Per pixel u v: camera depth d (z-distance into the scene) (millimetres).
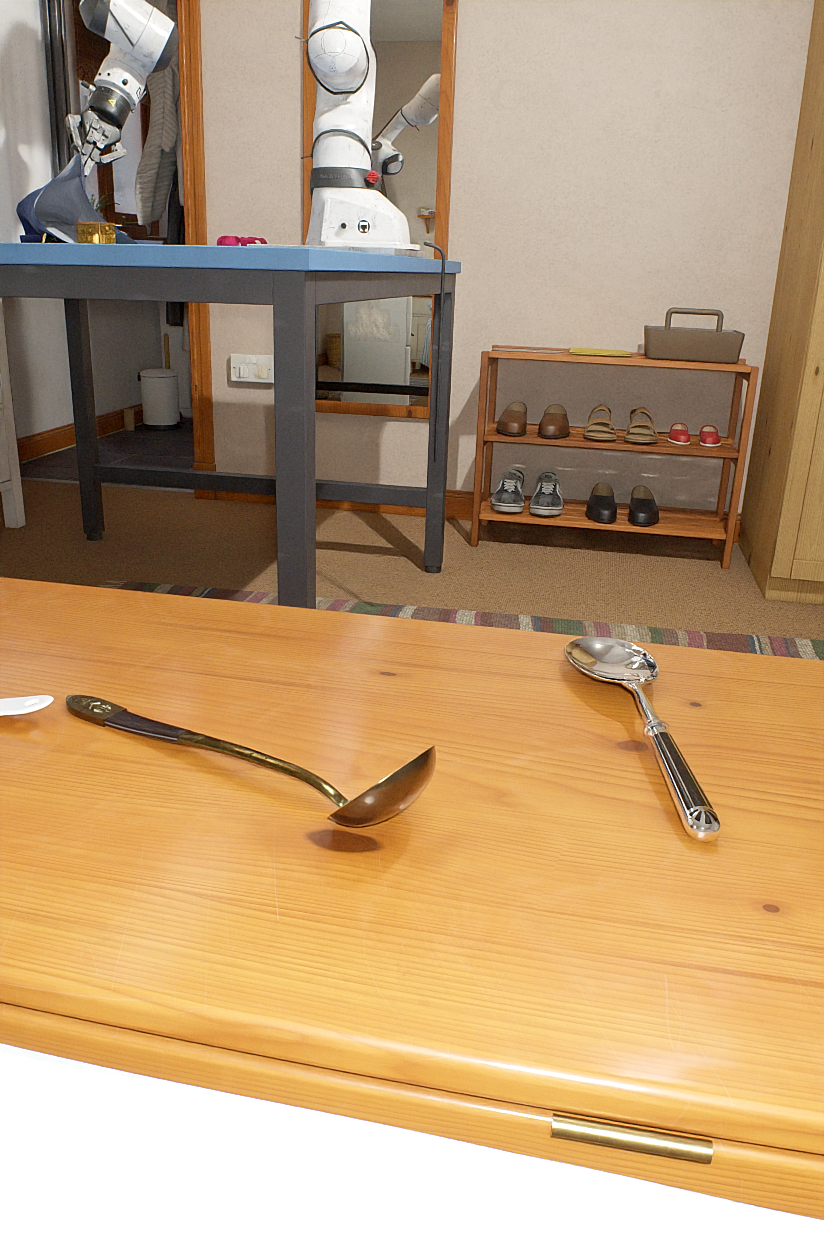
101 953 401
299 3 2614
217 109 2758
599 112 2562
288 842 485
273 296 1198
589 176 2624
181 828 493
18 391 3622
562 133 2599
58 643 724
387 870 465
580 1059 355
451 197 2716
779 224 2568
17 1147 192
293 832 494
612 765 572
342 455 3051
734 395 2687
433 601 2279
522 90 2581
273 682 670
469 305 2811
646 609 2275
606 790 544
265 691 655
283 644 737
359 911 434
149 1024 380
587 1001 384
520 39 2538
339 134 1672
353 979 392
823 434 2189
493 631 778
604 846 490
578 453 2898
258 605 819
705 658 738
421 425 2966
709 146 2537
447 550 2695
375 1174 197
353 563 2548
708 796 541
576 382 2826
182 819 501
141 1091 221
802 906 446
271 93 2713
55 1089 216
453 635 767
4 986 390
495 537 2843
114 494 3209
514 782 550
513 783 548
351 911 434
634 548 2780
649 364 2469
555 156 2623
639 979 397
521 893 451
